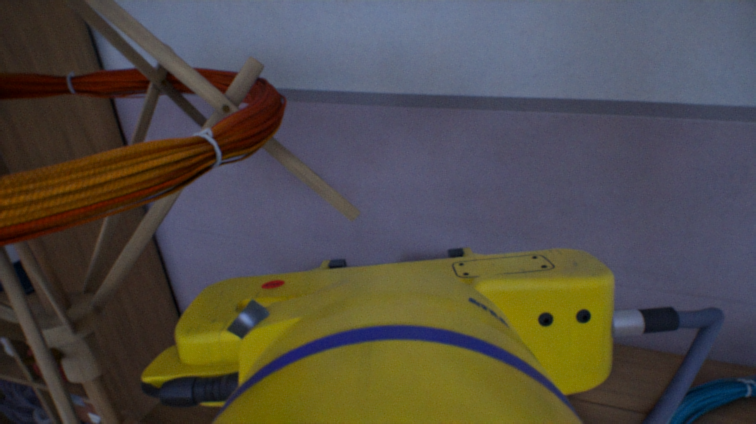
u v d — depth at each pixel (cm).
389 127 87.8
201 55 94.0
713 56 66.5
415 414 7.2
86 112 100.9
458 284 14.8
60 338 45.4
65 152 97.7
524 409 8.2
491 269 22.6
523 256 24.1
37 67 90.7
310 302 13.7
